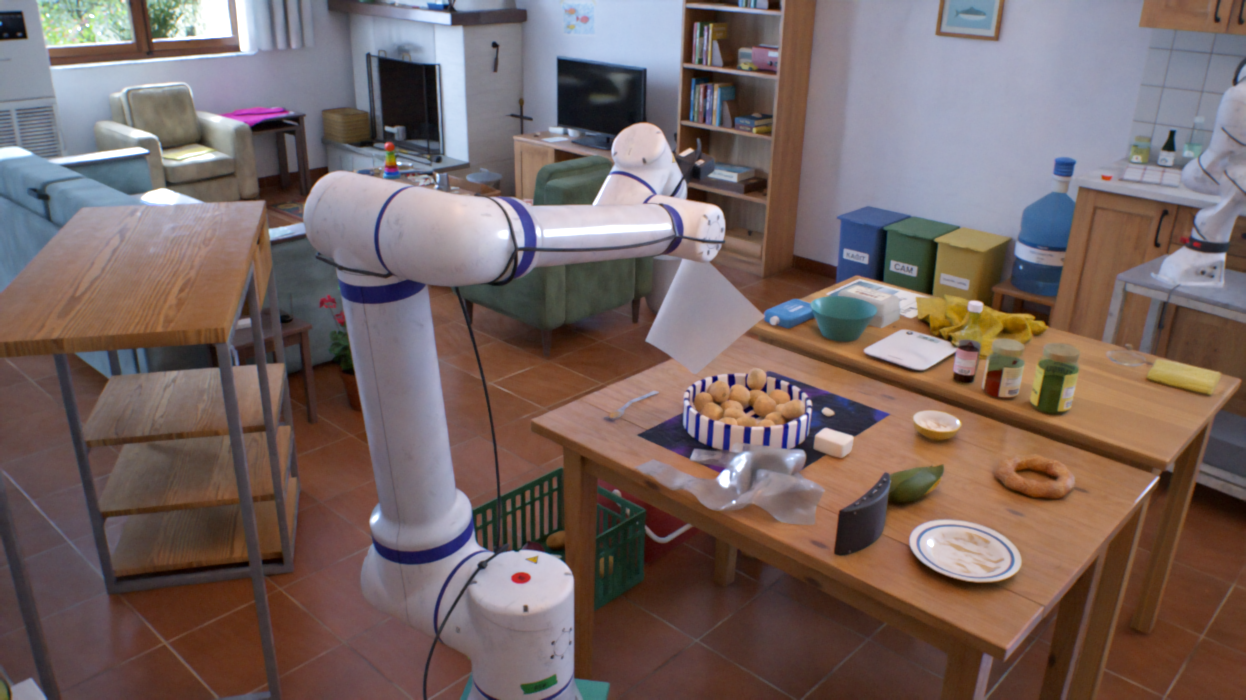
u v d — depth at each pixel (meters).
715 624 2.732
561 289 4.263
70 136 6.045
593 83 5.987
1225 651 2.673
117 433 2.662
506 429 3.759
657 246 1.611
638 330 4.715
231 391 2.080
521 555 1.540
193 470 2.925
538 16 6.492
